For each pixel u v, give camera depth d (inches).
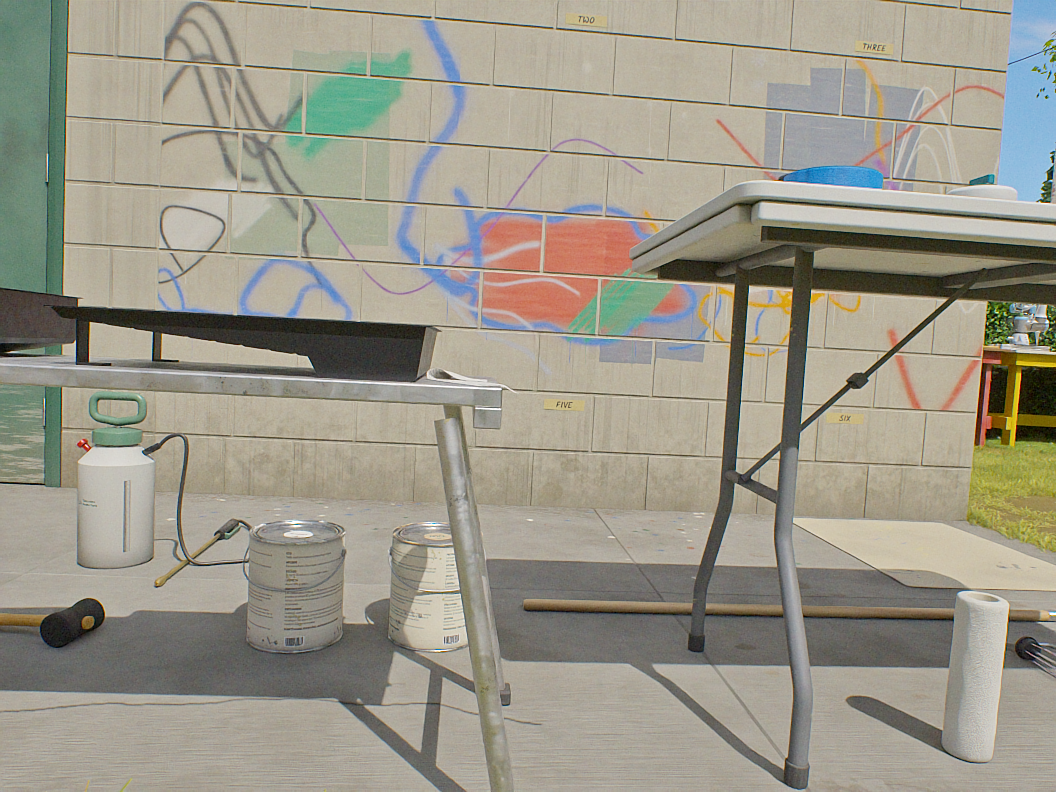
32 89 93.39
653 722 43.16
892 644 57.29
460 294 98.83
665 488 102.95
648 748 40.25
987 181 35.49
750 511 104.15
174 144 94.64
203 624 54.00
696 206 100.41
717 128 99.85
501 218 98.51
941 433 105.51
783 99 100.25
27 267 94.93
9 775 34.44
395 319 98.42
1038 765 40.28
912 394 104.73
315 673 47.13
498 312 99.39
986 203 32.41
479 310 99.34
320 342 31.05
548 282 99.61
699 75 99.15
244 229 96.08
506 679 47.81
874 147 101.70
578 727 42.14
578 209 99.21
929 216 32.42
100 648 48.88
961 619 40.58
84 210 94.40
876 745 41.72
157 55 93.68
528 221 98.82
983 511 115.85
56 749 36.85
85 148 93.86
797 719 36.95
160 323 30.44
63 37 92.64
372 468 99.63
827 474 104.63
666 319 101.22
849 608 62.72
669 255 44.30
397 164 96.97
